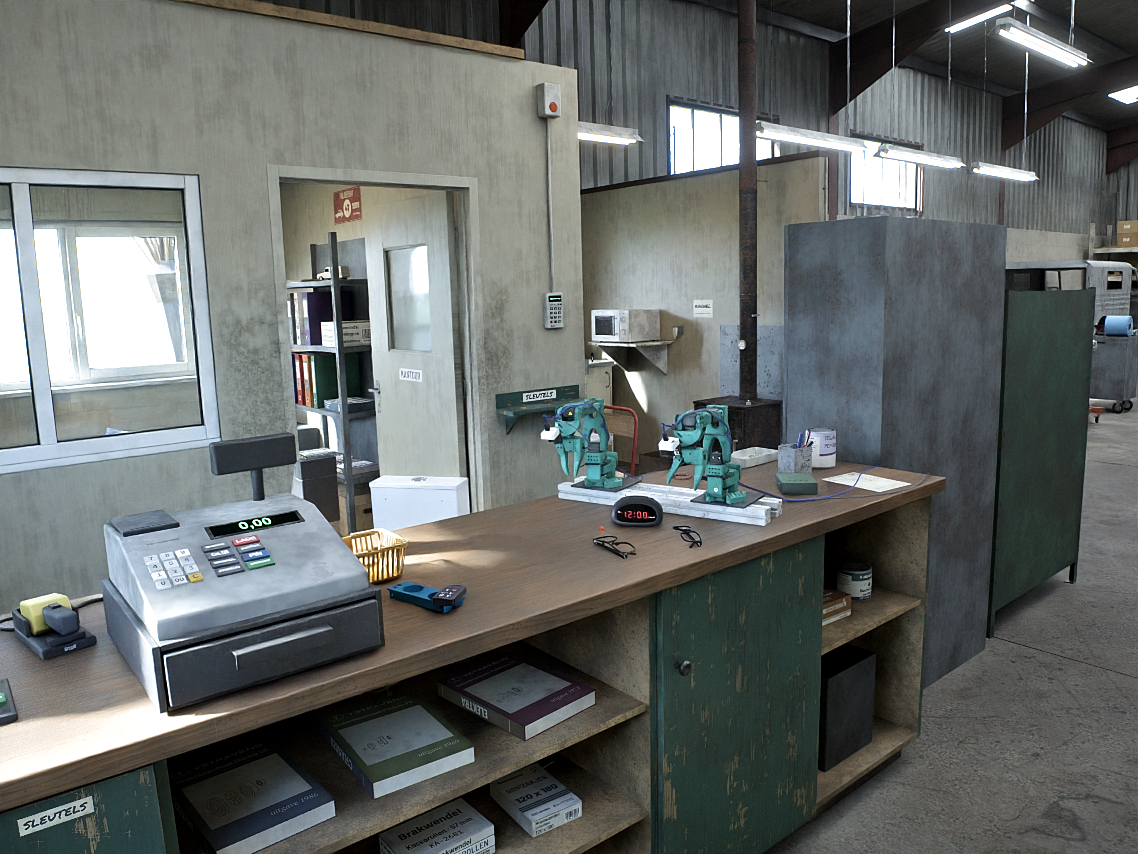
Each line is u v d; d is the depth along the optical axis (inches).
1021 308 135.04
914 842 89.12
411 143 137.61
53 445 109.31
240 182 120.91
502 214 150.42
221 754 62.25
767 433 232.72
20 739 43.82
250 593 49.99
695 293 261.45
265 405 126.76
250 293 123.58
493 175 148.35
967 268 118.65
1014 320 133.75
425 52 137.41
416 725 66.20
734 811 79.38
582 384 166.48
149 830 45.05
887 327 106.32
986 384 126.19
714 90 346.77
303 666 50.82
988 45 435.93
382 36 132.34
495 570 70.24
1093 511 214.46
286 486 130.16
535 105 152.47
